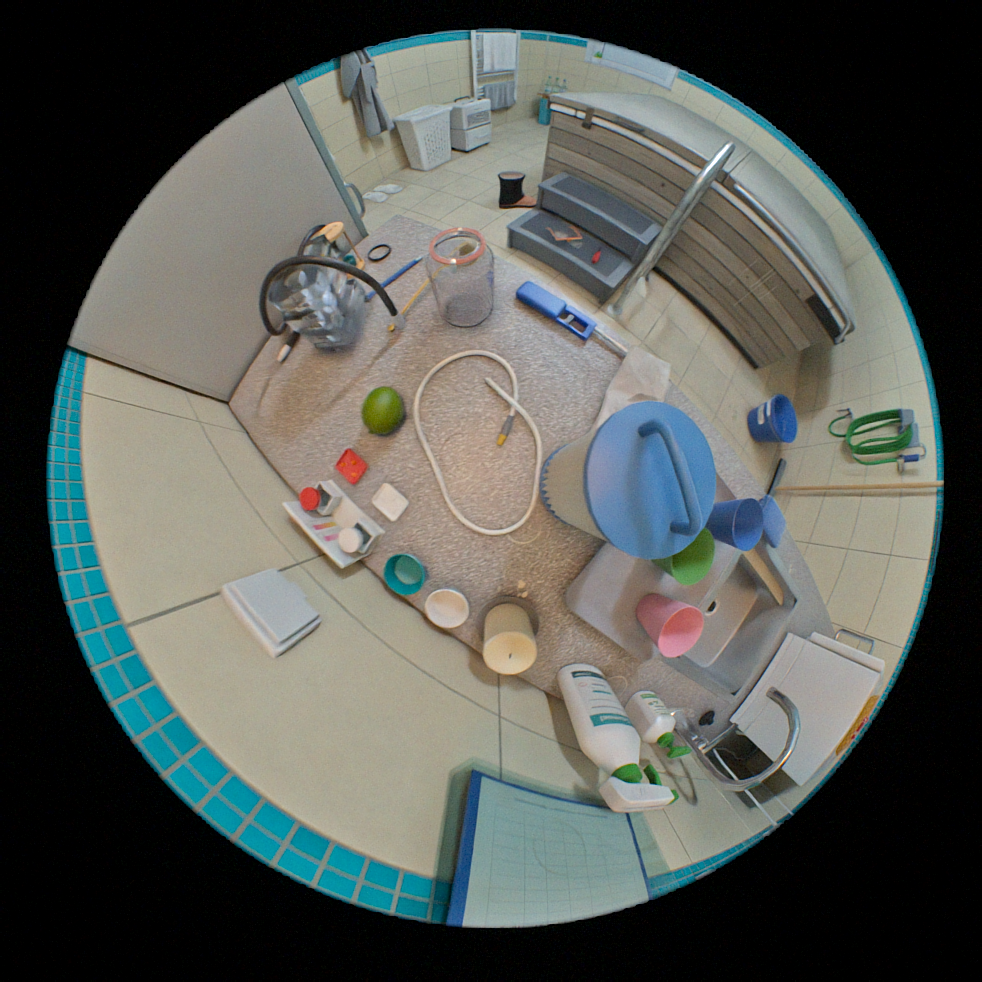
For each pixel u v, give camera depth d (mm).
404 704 230
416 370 438
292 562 298
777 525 401
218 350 345
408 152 1209
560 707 403
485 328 441
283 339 441
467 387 438
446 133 1102
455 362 439
